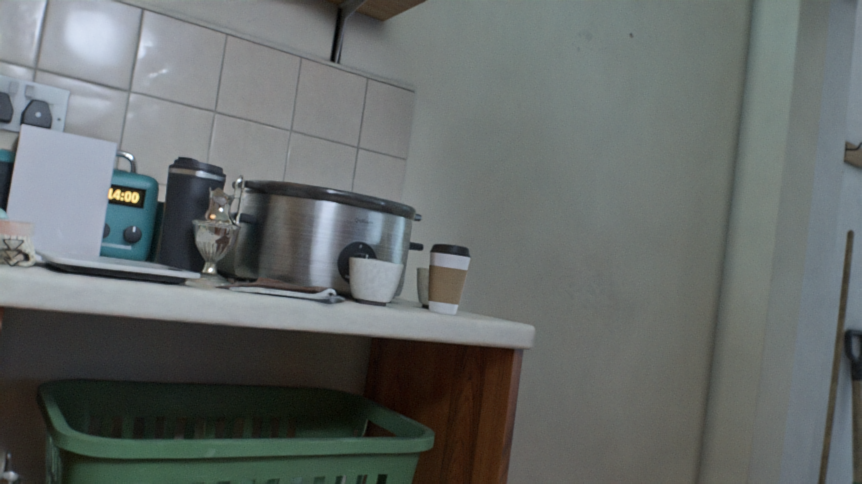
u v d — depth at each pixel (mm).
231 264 1374
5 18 1160
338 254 1125
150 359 1307
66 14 1210
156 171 1296
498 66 1716
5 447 1183
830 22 2203
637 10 1966
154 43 1289
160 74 1295
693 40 2096
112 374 1272
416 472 1329
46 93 1189
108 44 1248
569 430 1872
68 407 1175
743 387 2086
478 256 1700
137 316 823
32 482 1206
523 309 1779
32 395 1204
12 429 1188
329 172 1478
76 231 1046
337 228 1123
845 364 2608
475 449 1194
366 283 1043
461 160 1666
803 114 2130
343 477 1523
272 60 1407
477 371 1219
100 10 1239
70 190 1041
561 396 1855
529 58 1767
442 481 1258
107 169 1065
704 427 2171
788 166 2094
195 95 1329
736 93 2211
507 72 1731
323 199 1115
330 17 1479
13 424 1189
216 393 1322
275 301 909
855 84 2595
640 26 1974
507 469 1144
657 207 2033
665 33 2030
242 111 1377
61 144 1034
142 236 1143
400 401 1412
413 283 1604
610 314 1944
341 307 960
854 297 2628
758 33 2217
